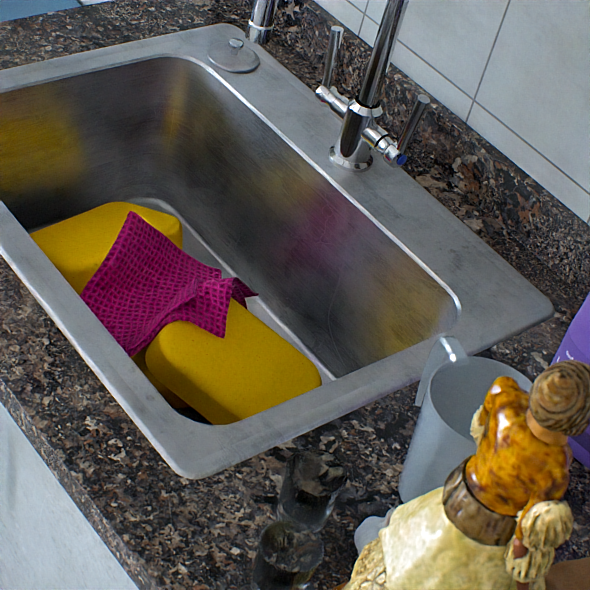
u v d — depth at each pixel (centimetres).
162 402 111.7
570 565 104.0
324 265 147.4
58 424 107.4
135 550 99.3
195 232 165.6
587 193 134.8
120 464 105.6
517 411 76.8
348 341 147.5
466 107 145.3
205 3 167.9
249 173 154.1
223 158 157.4
